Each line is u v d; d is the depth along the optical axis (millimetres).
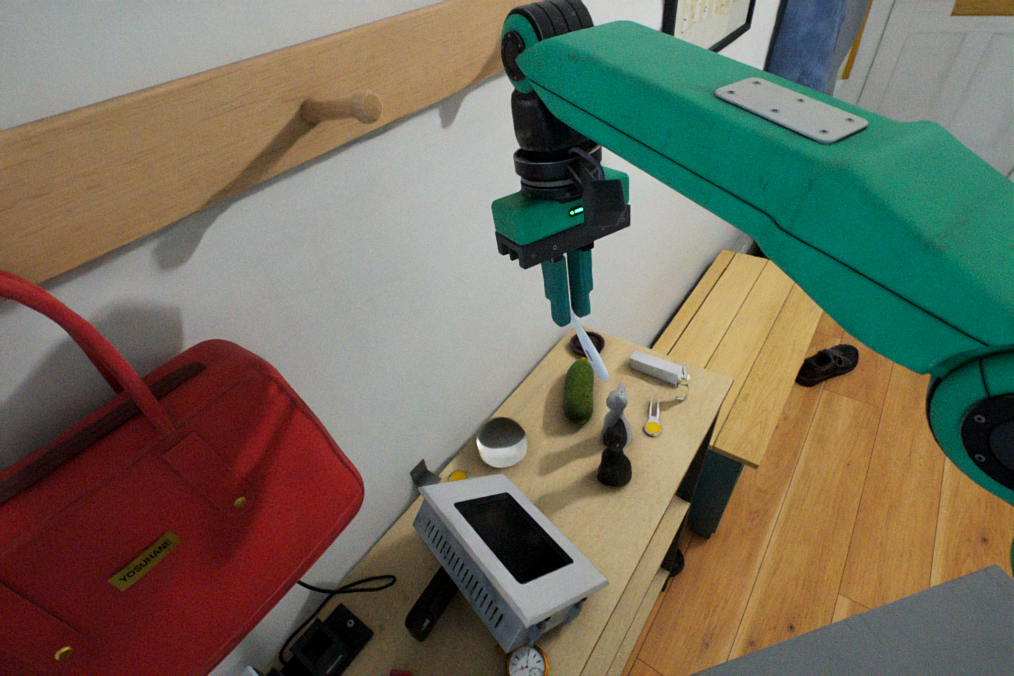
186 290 394
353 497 454
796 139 209
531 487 738
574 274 457
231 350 363
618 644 911
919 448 1703
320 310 507
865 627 541
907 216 180
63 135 291
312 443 398
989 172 199
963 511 1528
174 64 337
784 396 1353
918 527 1506
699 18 1027
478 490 656
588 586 570
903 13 2634
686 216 1473
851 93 2946
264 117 380
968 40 2555
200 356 357
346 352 556
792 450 1747
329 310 517
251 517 359
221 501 337
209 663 368
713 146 231
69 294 334
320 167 452
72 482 287
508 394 922
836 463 1692
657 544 1041
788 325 1560
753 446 1246
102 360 280
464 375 774
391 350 616
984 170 199
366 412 618
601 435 782
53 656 281
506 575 531
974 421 183
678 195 1341
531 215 377
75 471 291
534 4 321
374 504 699
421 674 571
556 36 301
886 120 219
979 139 2757
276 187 425
